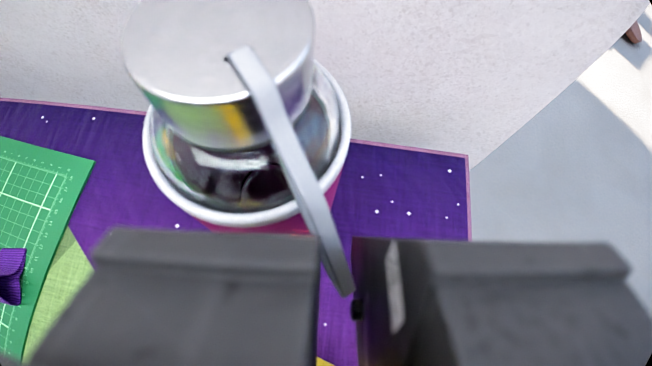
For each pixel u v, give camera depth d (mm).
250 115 68
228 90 62
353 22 210
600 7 160
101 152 261
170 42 66
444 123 302
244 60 62
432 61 231
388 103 287
